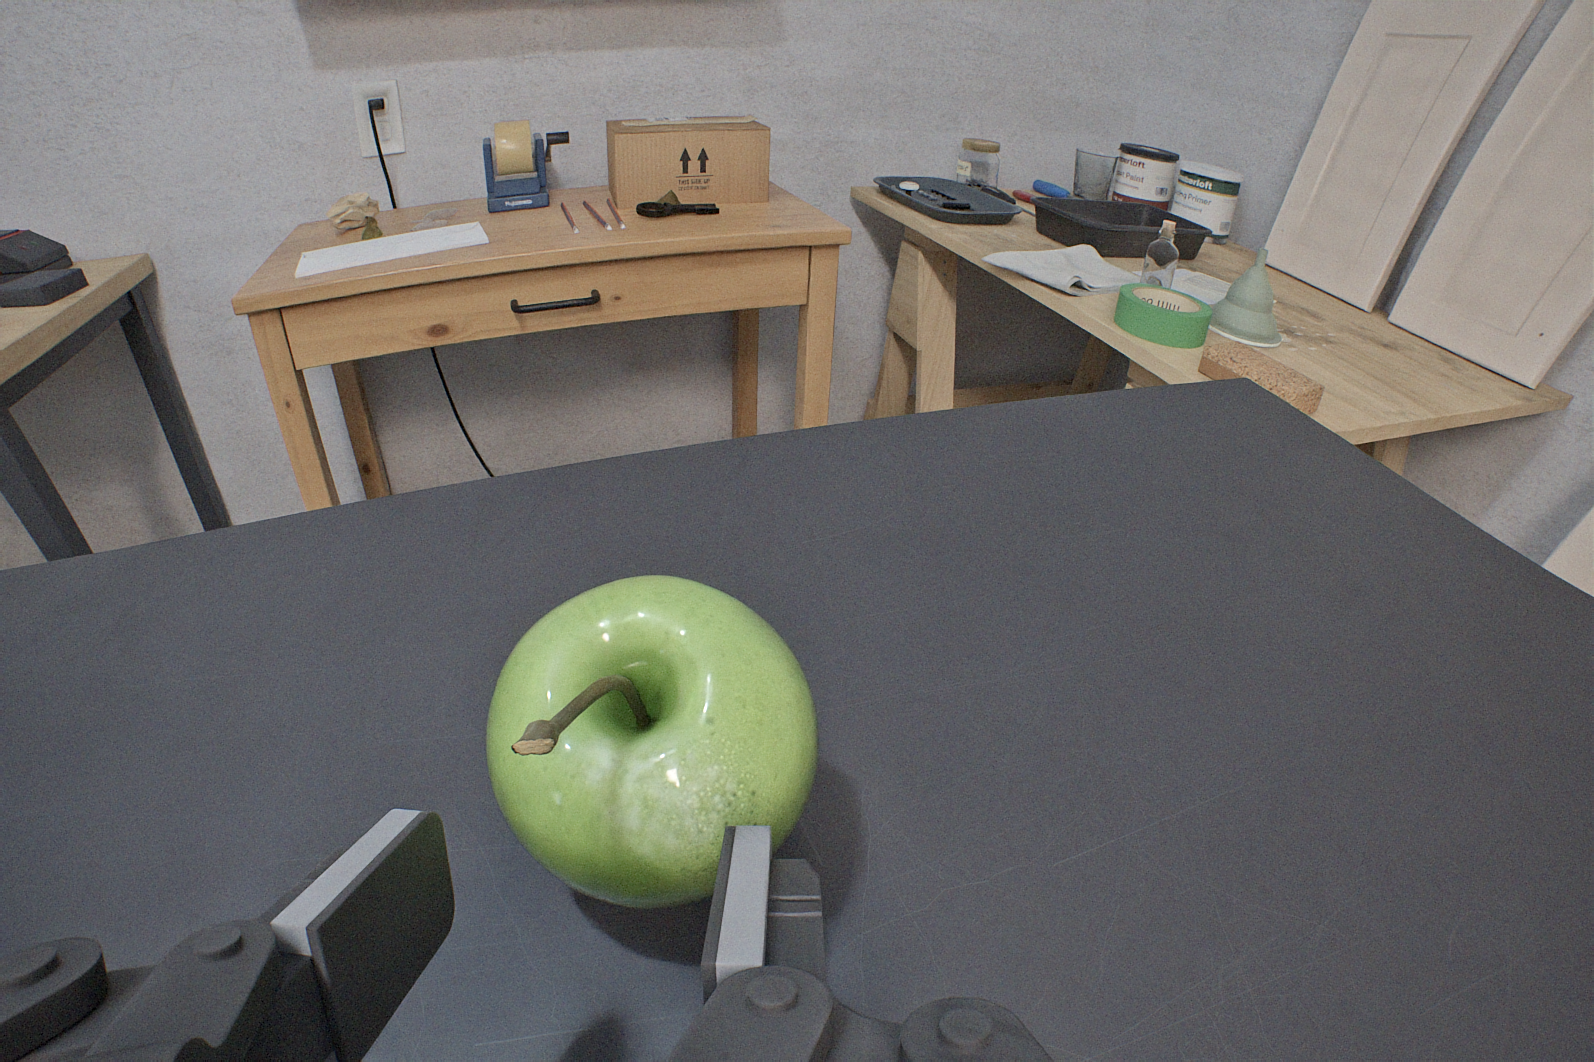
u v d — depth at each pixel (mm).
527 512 318
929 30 1237
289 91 966
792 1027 67
